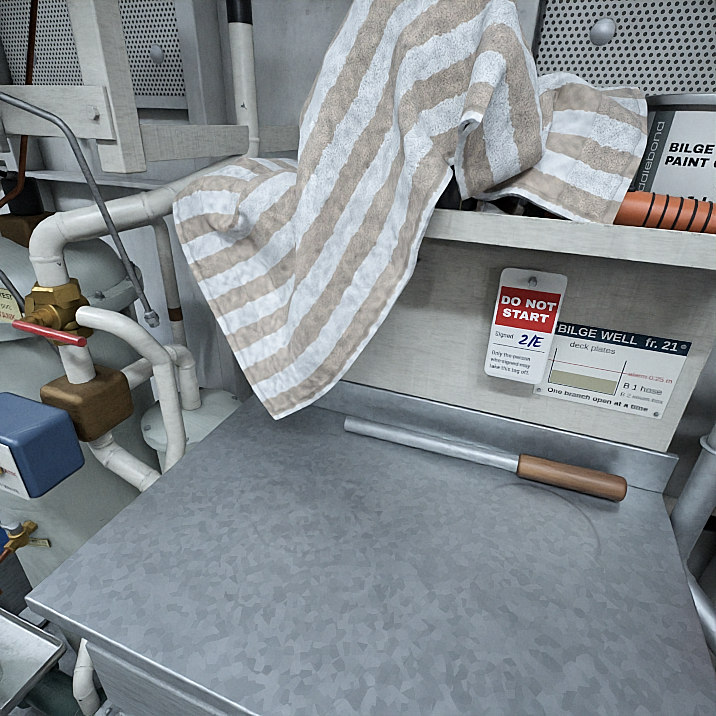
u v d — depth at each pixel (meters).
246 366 0.574
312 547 0.496
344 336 0.495
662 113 0.425
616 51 0.607
